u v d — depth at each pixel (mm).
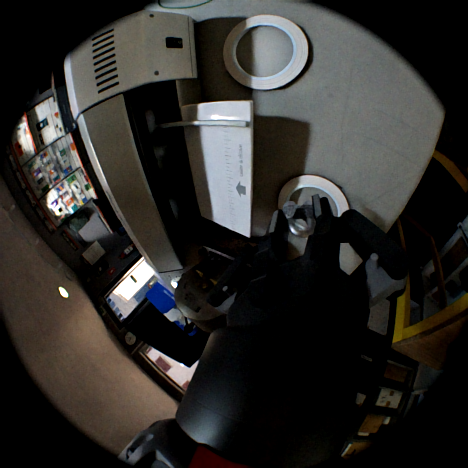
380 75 63
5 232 575
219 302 120
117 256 3262
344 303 58
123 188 195
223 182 215
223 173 204
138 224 244
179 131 194
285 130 174
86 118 111
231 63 133
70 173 1801
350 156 147
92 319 1828
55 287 1338
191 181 251
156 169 262
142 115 188
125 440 363
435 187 354
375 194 152
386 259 55
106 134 137
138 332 616
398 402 358
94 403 508
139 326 619
